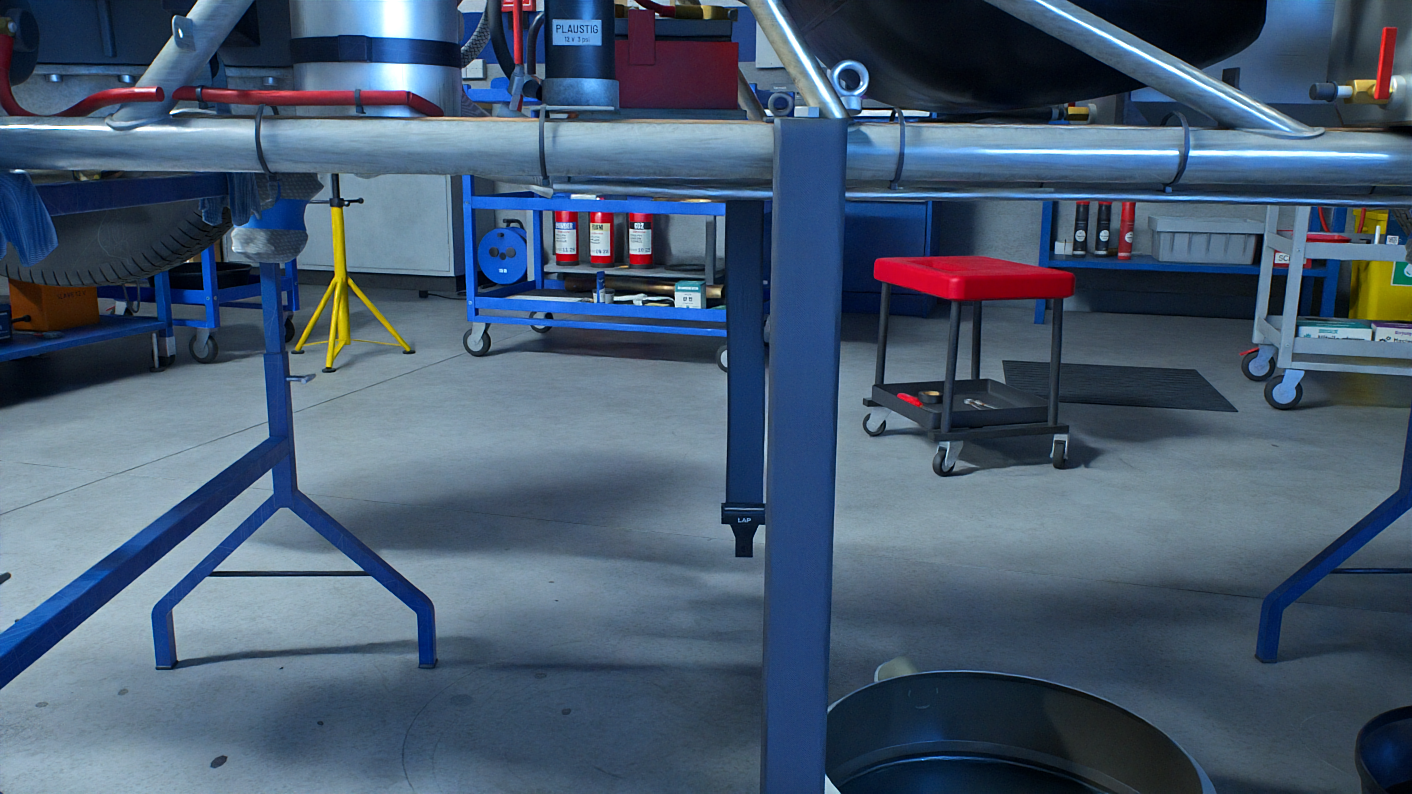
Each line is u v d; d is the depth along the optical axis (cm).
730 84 121.5
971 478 251.1
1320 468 262.3
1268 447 280.3
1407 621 177.2
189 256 169.8
